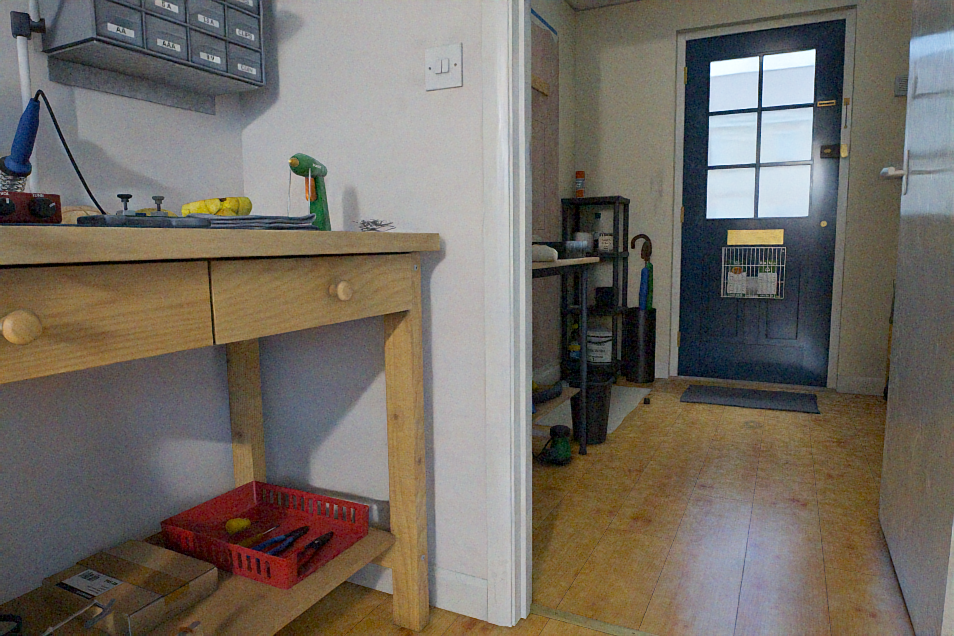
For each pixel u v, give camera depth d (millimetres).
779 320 3562
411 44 1301
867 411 3013
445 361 1355
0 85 1060
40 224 600
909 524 1408
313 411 1542
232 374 1496
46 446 1158
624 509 1946
